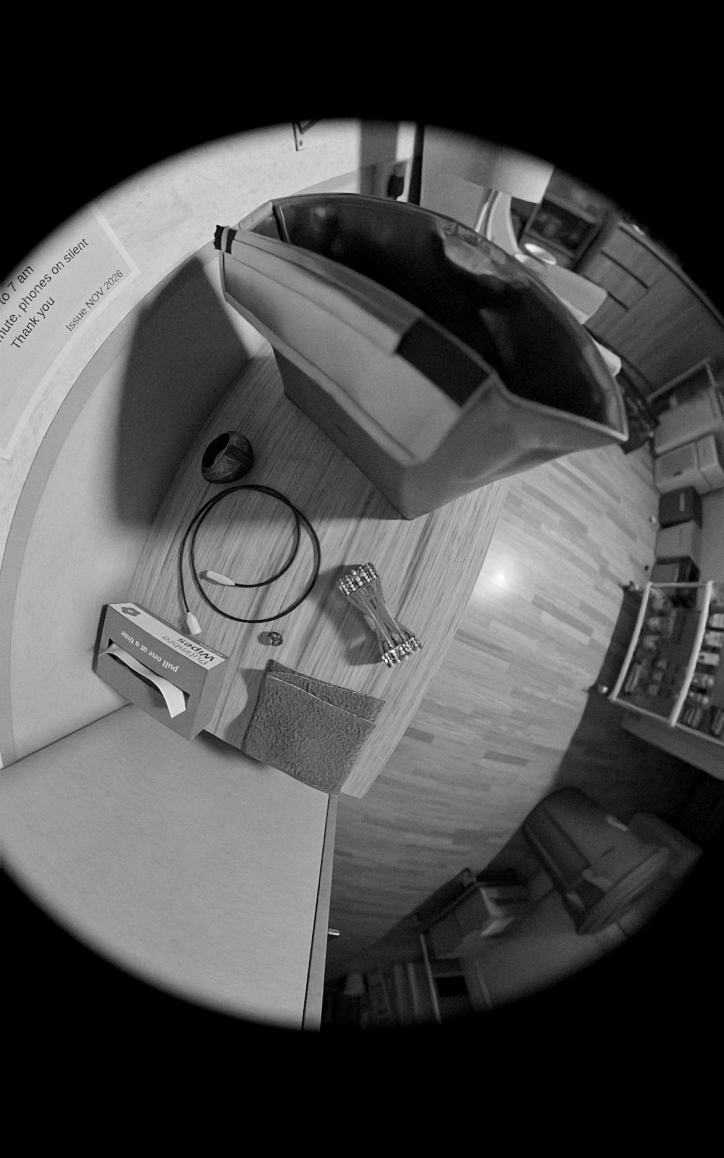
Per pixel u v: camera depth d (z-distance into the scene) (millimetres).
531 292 89
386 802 1012
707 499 779
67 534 179
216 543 304
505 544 1058
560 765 1013
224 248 90
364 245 136
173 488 307
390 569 303
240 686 297
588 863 503
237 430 310
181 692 250
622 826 571
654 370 907
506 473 152
